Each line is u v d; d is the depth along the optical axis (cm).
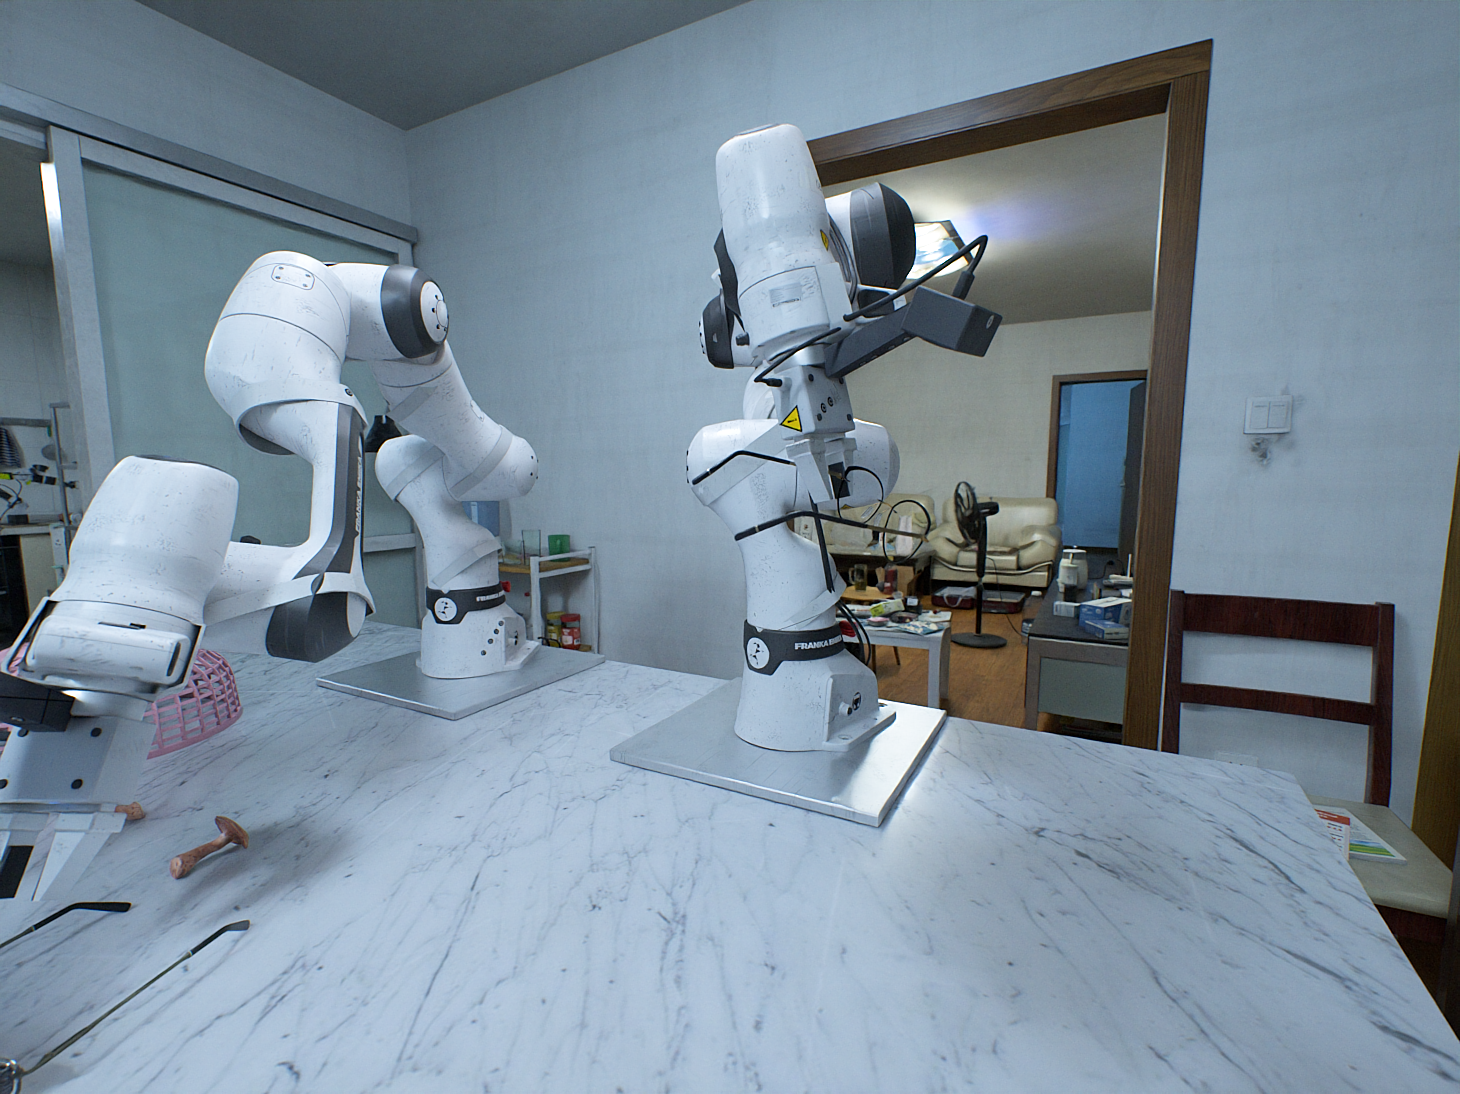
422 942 49.4
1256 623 160.5
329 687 106.8
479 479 105.0
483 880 56.8
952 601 575.7
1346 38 144.9
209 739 87.0
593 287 247.7
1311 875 57.1
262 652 58.4
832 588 79.6
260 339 63.5
